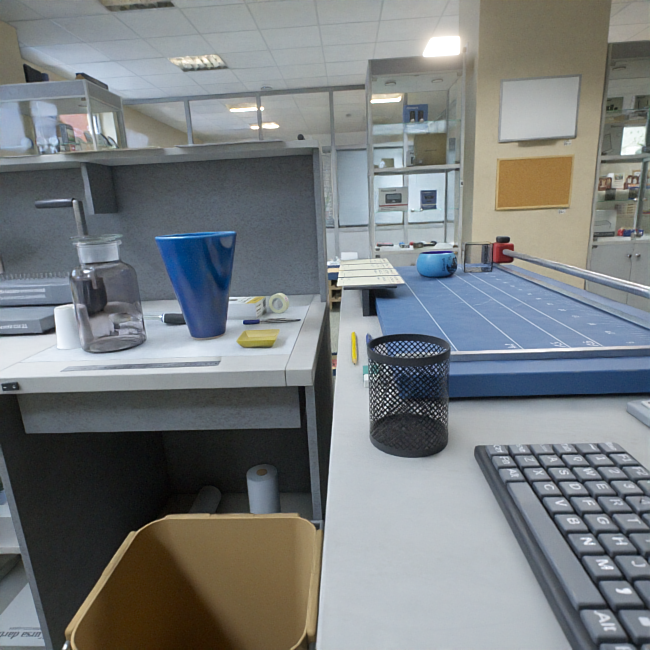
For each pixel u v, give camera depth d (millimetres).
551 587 260
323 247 1348
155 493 1632
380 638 249
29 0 3658
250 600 898
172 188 1464
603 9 3278
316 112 8468
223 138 10874
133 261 1532
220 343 1007
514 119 3483
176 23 4235
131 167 1453
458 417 499
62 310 1007
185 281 976
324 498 1026
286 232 1482
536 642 242
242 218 1477
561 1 3277
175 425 951
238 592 896
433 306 877
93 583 1235
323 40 4850
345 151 6949
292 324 1142
